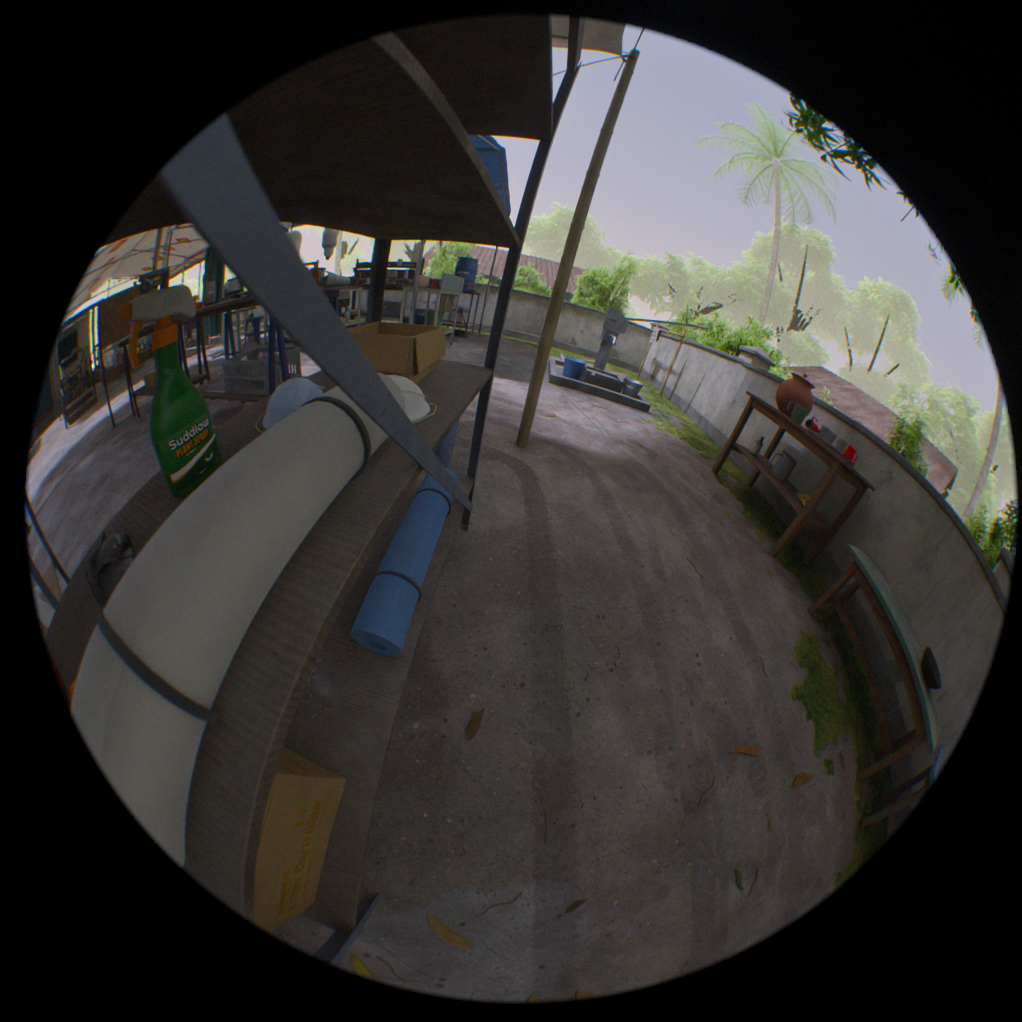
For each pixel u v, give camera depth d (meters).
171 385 0.131
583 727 0.614
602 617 0.902
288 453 0.160
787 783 0.412
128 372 0.735
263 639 0.134
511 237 0.425
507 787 0.468
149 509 0.150
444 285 2.699
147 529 0.136
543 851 0.346
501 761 0.517
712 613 0.995
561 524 1.224
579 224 0.917
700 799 0.438
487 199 0.235
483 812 0.411
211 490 0.109
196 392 0.169
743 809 0.384
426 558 0.579
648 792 0.474
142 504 0.148
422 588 0.599
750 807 0.382
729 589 1.124
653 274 11.657
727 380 2.887
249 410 0.342
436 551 0.687
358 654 0.450
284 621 0.149
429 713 0.572
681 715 0.657
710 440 3.079
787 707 0.659
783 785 0.411
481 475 1.373
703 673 0.778
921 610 0.478
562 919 0.182
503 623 0.818
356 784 0.274
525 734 0.580
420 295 5.190
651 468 1.903
